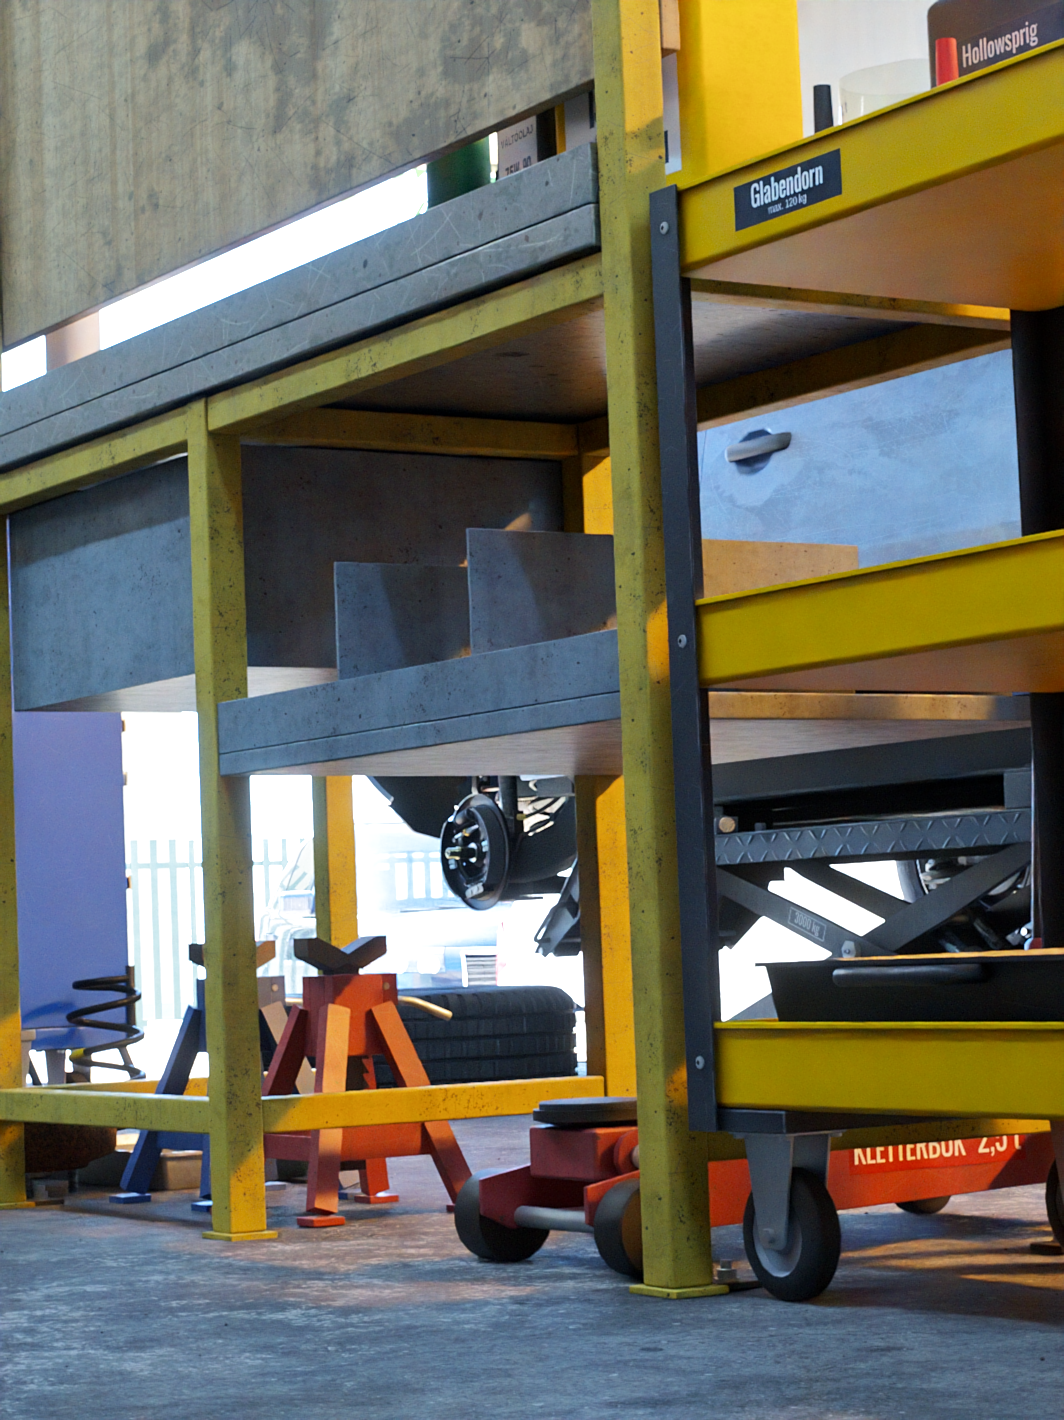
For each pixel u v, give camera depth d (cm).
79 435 333.6
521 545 272.5
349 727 285.8
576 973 1333.4
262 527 317.2
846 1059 224.9
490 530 270.9
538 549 273.4
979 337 280.0
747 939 1014.2
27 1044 395.8
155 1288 262.6
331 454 322.1
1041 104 208.0
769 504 560.5
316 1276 268.6
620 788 332.8
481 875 664.8
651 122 249.8
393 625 292.2
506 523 332.8
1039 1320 218.5
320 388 290.6
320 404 296.4
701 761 239.3
